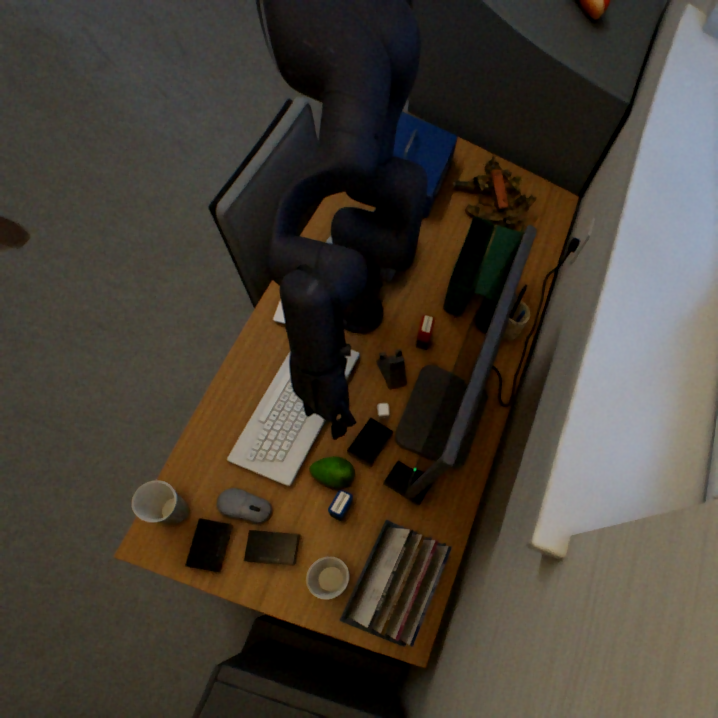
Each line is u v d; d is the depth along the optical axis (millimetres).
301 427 1002
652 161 751
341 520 975
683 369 643
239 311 1813
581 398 586
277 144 1025
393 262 880
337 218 835
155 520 839
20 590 1414
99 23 1978
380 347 1122
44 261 1682
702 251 722
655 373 628
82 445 1544
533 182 1402
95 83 1911
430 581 910
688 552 322
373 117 575
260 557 908
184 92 2007
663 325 655
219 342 1760
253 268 1126
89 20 1970
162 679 1428
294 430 996
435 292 1204
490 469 1113
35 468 1499
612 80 1191
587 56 1186
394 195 790
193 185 1906
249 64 2133
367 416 1067
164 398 1653
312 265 603
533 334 1249
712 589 285
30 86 1844
